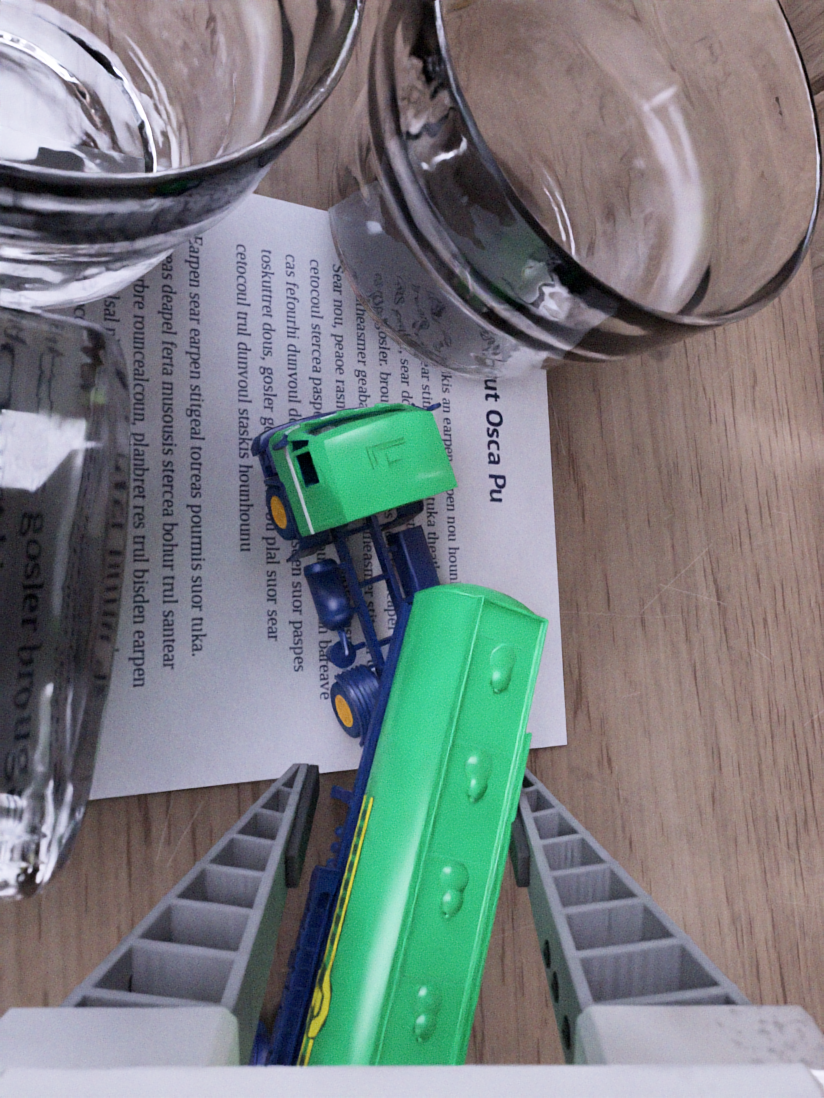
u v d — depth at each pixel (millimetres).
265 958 112
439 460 155
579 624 212
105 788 152
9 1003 142
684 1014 88
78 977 147
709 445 243
